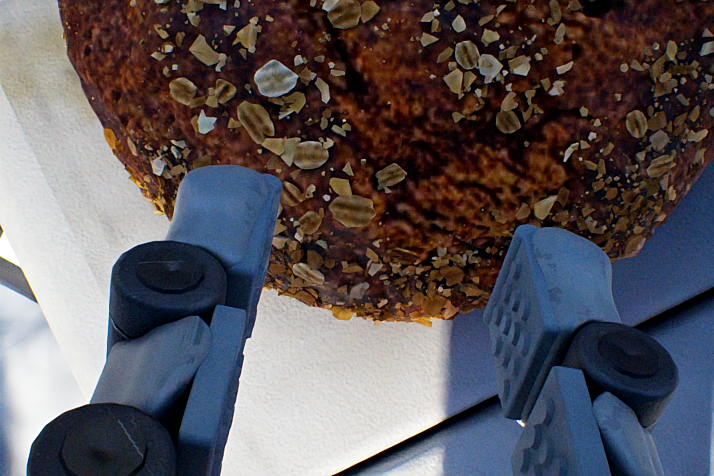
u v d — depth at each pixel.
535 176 0.198
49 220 0.265
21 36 0.265
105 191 0.264
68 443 0.078
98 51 0.213
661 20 0.195
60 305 0.265
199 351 0.092
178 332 0.094
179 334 0.093
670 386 0.102
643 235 0.218
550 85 0.192
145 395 0.087
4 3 0.265
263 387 0.262
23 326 0.354
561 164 0.198
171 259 0.101
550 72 0.191
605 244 0.209
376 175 0.199
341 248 0.206
